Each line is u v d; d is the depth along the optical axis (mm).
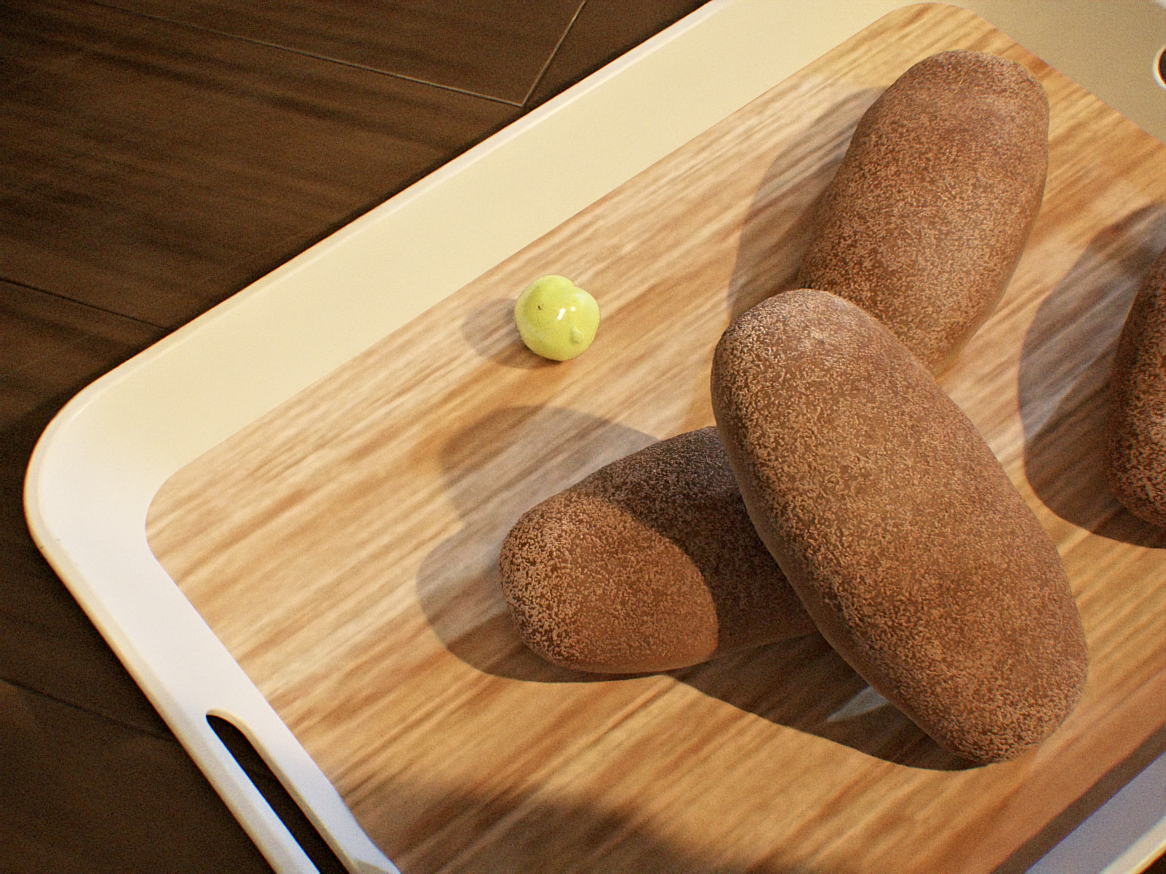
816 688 585
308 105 768
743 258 689
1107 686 577
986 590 532
